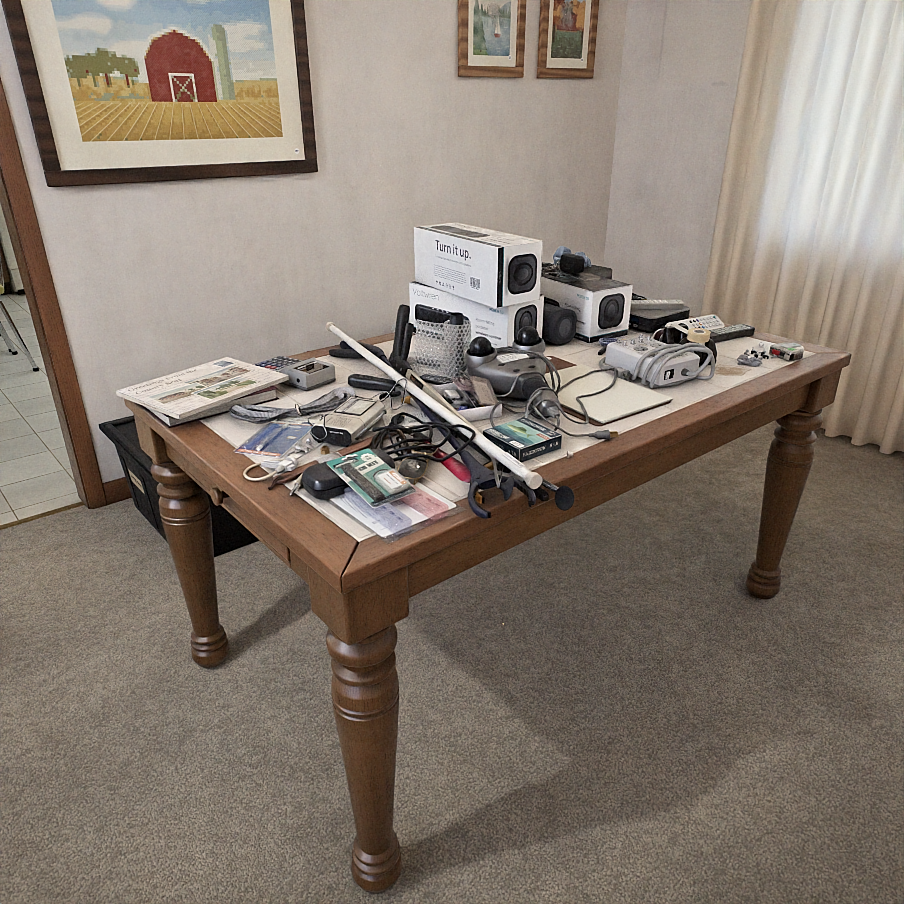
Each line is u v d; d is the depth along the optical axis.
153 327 2.620
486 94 3.203
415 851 1.479
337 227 2.952
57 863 1.467
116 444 2.463
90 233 2.397
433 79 3.012
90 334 2.497
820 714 1.807
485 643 2.029
